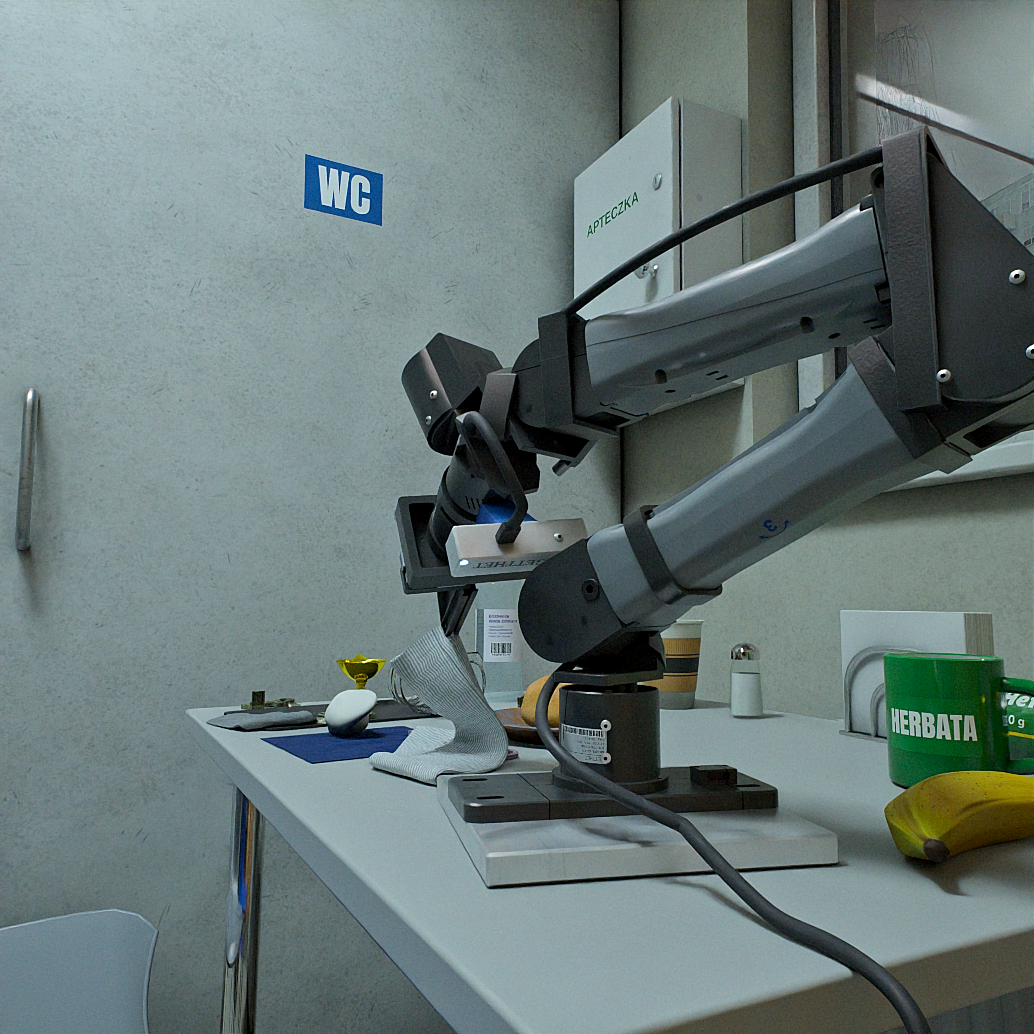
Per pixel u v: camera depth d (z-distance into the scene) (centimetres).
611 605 48.1
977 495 98.4
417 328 143.5
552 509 153.0
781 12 142.0
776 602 125.1
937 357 36.9
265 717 88.0
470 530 52.4
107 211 122.4
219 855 121.9
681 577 46.2
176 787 120.0
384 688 135.3
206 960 120.0
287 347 132.8
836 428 41.1
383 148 143.5
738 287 45.1
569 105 162.5
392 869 42.5
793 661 121.6
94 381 119.6
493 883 39.6
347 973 128.9
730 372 48.2
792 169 140.3
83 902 113.7
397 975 132.5
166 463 123.0
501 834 43.0
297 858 126.9
